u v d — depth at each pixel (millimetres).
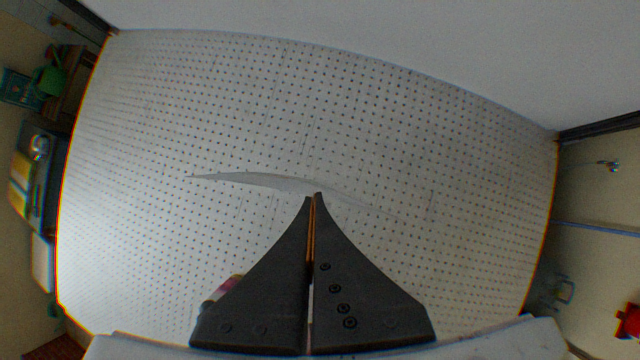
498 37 345
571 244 975
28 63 810
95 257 629
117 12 539
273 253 106
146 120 631
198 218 610
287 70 611
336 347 60
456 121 580
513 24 295
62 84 920
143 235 619
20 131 901
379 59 596
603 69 243
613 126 324
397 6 382
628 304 432
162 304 612
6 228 882
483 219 566
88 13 516
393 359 51
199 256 606
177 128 623
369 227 585
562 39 256
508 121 570
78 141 649
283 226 596
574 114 418
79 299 631
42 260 1068
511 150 567
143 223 620
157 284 611
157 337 606
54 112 950
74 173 646
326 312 72
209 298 438
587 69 273
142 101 635
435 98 586
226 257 602
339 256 99
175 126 624
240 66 619
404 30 446
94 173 639
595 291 698
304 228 124
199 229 609
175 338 603
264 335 65
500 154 569
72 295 633
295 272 93
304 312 78
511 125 569
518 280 550
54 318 1308
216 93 620
